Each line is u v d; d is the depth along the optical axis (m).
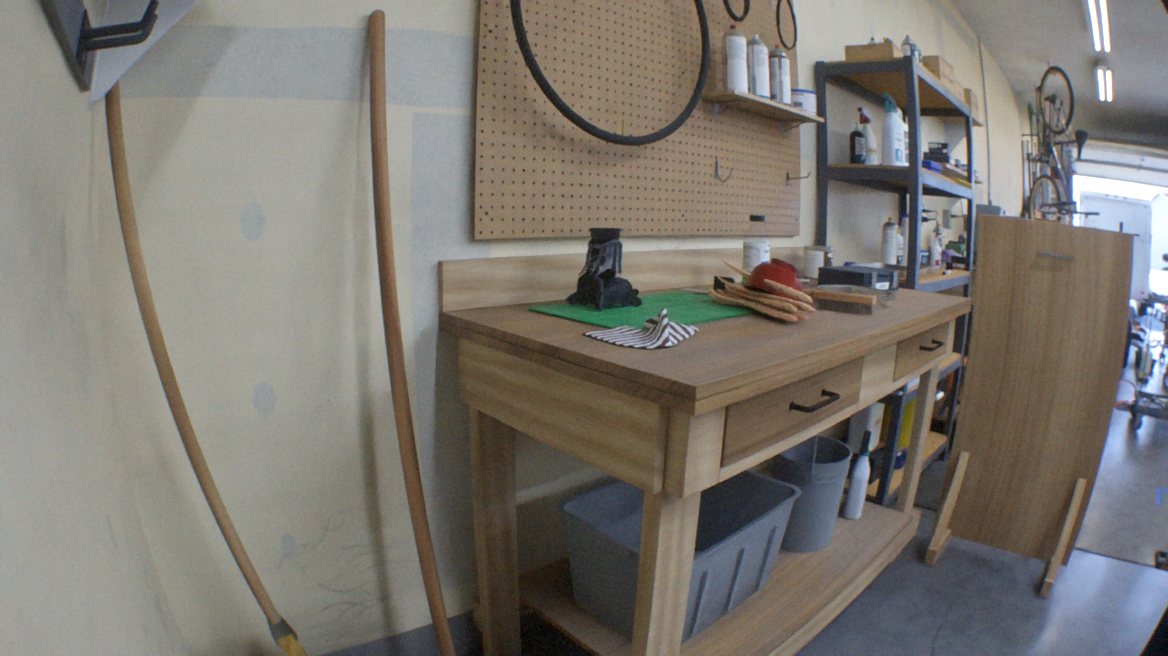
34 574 0.202
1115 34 2.522
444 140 1.166
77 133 0.512
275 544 1.037
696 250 1.640
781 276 1.200
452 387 1.254
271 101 0.939
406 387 1.027
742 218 1.746
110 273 0.796
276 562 1.039
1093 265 1.271
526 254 1.326
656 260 1.548
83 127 0.553
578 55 1.306
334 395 1.094
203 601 0.936
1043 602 1.226
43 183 0.354
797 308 1.130
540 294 1.339
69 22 0.325
